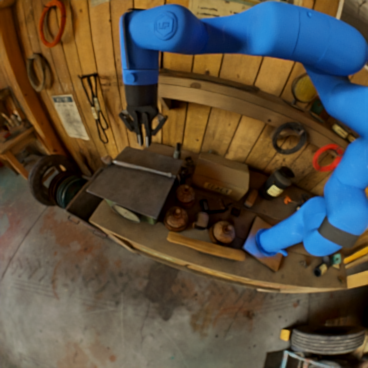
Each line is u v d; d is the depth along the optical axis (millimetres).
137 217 429
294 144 563
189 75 384
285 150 396
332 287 334
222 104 390
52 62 545
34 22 279
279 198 651
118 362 568
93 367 487
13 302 615
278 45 96
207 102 402
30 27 300
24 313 598
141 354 645
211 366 588
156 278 1067
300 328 612
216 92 367
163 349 690
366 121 79
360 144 114
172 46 137
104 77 608
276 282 391
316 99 349
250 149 695
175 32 116
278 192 563
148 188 420
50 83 689
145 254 898
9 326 428
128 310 872
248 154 731
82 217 1011
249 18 104
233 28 138
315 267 410
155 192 413
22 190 1459
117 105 743
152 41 138
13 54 397
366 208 110
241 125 612
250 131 617
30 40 383
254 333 753
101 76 605
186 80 365
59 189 1072
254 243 478
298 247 477
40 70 549
